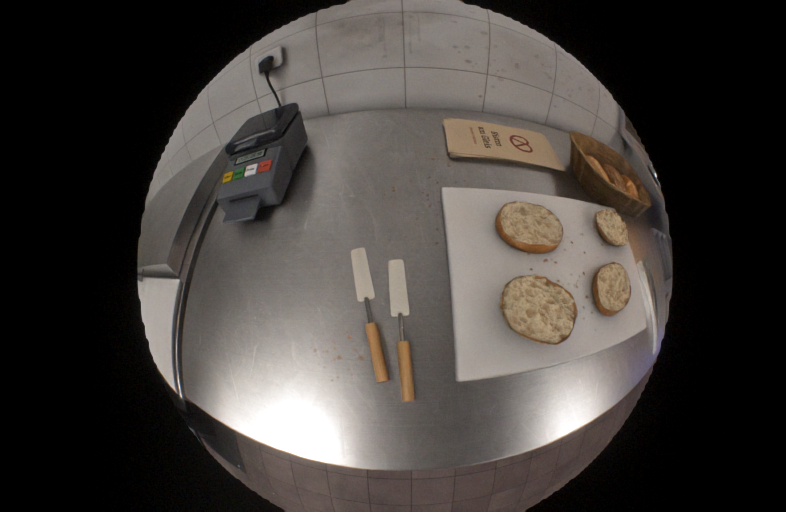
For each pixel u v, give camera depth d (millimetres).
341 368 277
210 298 318
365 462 220
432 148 455
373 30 335
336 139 484
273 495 628
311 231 369
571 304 260
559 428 219
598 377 244
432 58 420
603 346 249
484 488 756
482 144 450
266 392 257
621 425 641
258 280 332
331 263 342
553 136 511
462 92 508
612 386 229
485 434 233
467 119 518
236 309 310
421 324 301
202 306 310
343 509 686
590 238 334
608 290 270
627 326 256
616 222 319
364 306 313
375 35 351
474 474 815
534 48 309
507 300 268
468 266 315
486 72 439
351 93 510
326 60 404
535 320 250
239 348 283
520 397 251
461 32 331
